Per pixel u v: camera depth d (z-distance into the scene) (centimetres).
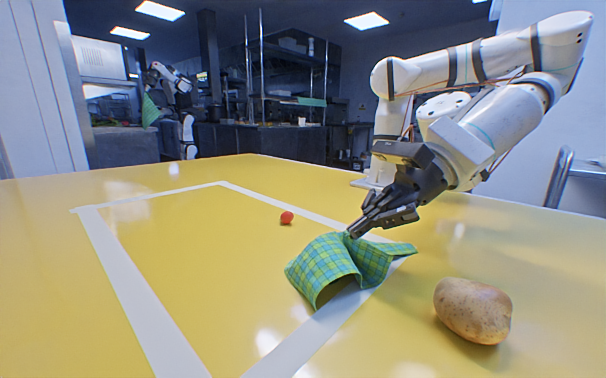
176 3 363.1
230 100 424.5
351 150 501.6
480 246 51.8
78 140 149.4
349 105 577.0
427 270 43.0
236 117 445.9
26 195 75.6
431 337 29.8
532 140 151.1
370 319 32.2
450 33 418.9
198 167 122.0
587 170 105.2
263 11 383.1
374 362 26.5
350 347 28.2
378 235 55.5
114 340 28.3
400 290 37.8
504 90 40.9
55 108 140.3
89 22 449.6
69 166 149.6
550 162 147.6
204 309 33.2
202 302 34.4
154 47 608.7
